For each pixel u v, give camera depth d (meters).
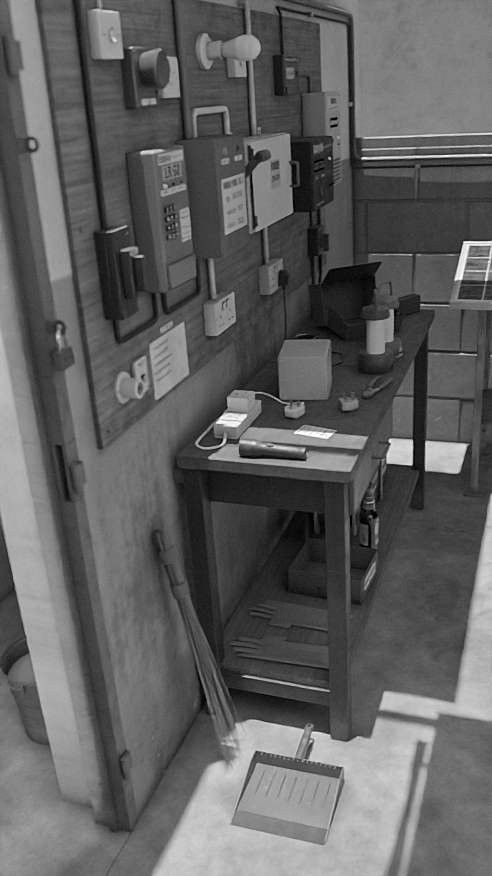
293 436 2.108
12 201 1.425
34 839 2.018
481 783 2.095
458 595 2.873
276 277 2.626
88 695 1.851
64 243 1.547
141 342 1.850
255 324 2.618
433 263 3.751
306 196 2.621
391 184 3.673
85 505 1.691
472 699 2.386
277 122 2.625
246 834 1.998
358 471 2.032
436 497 3.554
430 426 4.072
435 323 3.858
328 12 3.145
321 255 3.211
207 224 1.978
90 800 2.089
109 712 1.868
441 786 2.096
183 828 2.026
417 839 1.951
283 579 2.705
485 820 1.987
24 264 1.468
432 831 1.969
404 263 3.794
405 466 3.432
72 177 1.528
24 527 1.780
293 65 2.623
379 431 2.266
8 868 1.942
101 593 1.793
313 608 2.527
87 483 1.700
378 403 2.285
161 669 2.130
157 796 2.126
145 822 2.050
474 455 3.486
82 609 1.764
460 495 3.556
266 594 2.631
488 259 3.452
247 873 1.895
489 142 3.472
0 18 1.304
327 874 1.878
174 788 2.148
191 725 2.362
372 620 2.773
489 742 2.225
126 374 1.782
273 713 2.389
